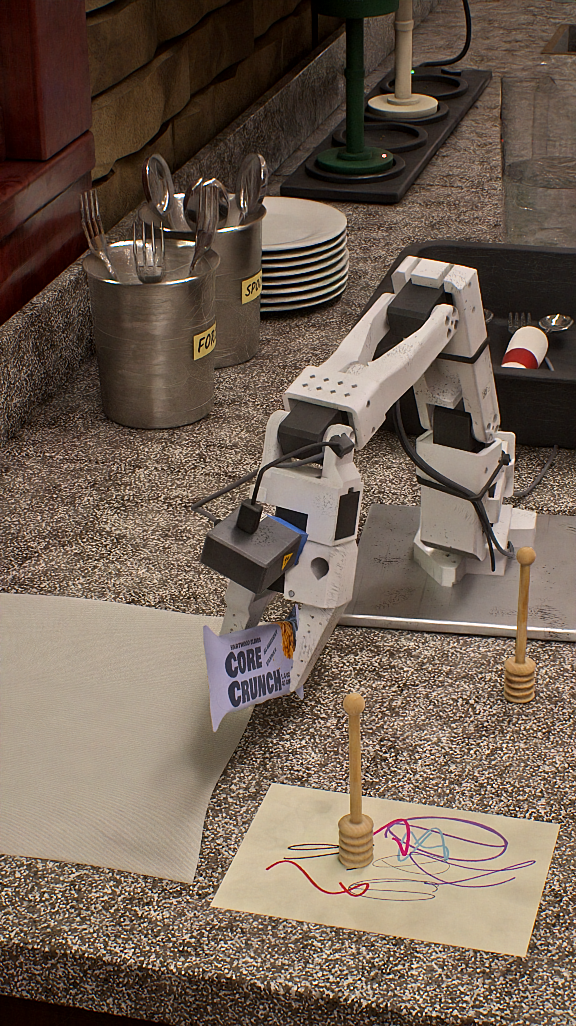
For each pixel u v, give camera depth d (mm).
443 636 1383
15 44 1725
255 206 1810
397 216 2226
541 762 1240
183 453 1664
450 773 1231
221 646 1159
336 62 2615
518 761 1242
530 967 1065
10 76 1739
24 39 1721
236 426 1712
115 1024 1125
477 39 2982
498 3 3202
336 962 1071
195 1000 1073
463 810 1195
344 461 1196
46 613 1420
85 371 1830
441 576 1426
